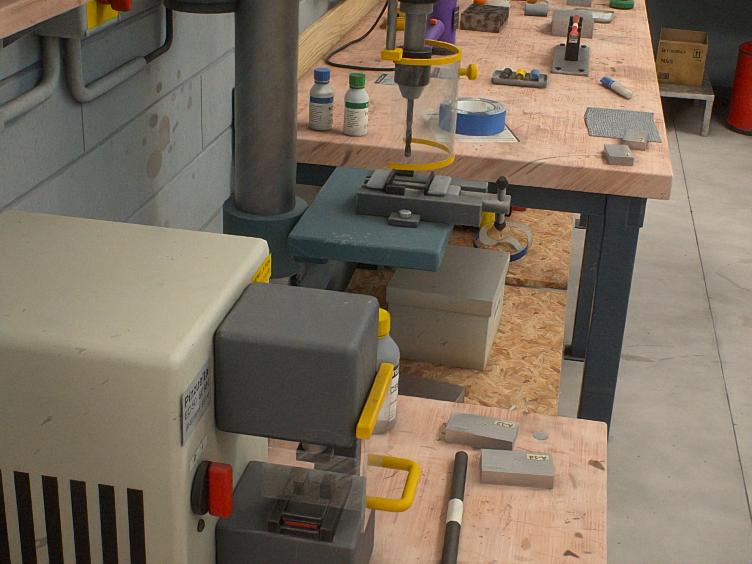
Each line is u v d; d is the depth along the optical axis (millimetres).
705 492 2630
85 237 970
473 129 2018
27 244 950
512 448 1172
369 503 897
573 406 2966
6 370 807
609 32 2919
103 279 893
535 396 2599
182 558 848
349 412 851
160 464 814
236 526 914
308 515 903
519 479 1113
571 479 1132
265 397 858
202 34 1768
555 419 1237
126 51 1478
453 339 2687
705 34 5543
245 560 923
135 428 806
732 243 4079
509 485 1117
